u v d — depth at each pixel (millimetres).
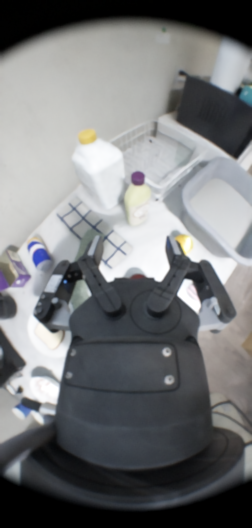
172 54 162
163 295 82
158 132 569
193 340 68
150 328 75
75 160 317
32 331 449
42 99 182
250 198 422
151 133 621
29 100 160
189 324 75
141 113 450
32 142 279
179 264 113
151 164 516
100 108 325
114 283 101
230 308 77
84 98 256
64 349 437
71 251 499
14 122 186
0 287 381
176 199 514
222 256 423
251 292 1148
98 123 382
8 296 465
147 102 402
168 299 79
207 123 369
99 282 94
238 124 280
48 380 378
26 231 537
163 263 481
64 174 482
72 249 500
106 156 304
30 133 250
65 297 108
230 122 296
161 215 506
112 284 100
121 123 446
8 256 428
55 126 288
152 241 493
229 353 1072
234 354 1066
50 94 182
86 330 74
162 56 171
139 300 90
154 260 484
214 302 84
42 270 463
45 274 491
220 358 1071
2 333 446
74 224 496
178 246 141
